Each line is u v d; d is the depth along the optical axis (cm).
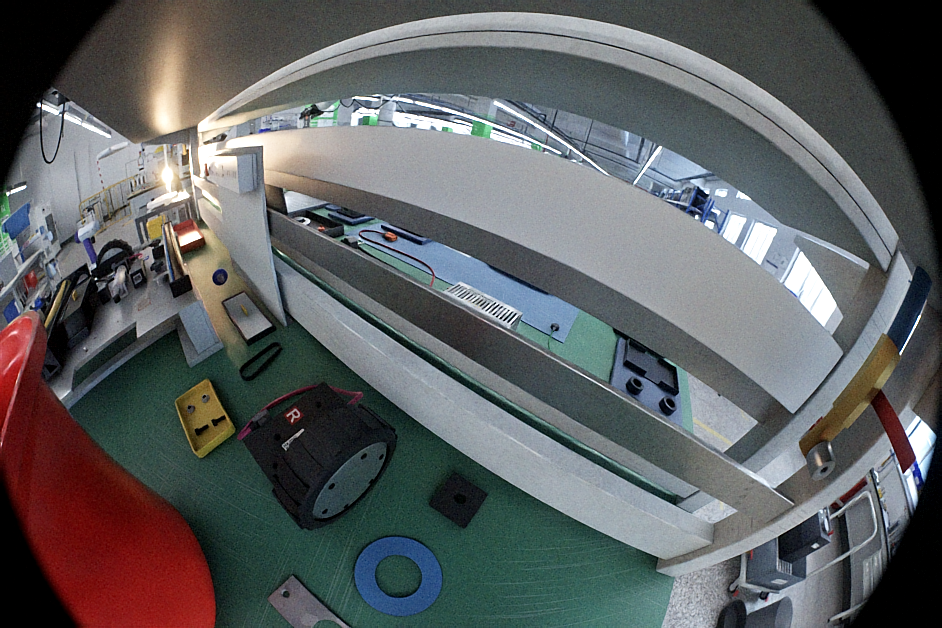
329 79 30.4
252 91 34.8
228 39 7.2
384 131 25.7
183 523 12.8
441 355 38.5
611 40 10.7
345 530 22.3
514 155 20.6
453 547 23.3
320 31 11.4
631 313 23.9
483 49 16.4
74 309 12.5
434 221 31.6
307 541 20.1
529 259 27.5
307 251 27.9
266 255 34.1
